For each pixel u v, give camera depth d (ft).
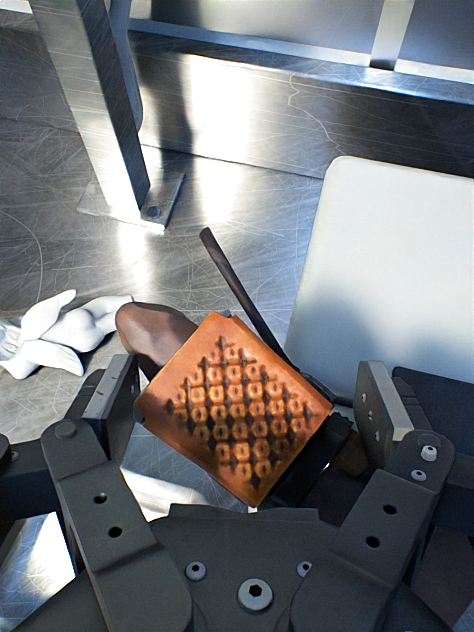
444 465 0.368
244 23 1.143
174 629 0.232
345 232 0.804
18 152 1.483
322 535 0.314
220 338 0.490
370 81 1.116
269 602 0.271
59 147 1.488
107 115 1.061
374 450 0.456
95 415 0.425
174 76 1.228
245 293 0.589
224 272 0.599
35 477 0.385
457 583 0.446
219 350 0.486
